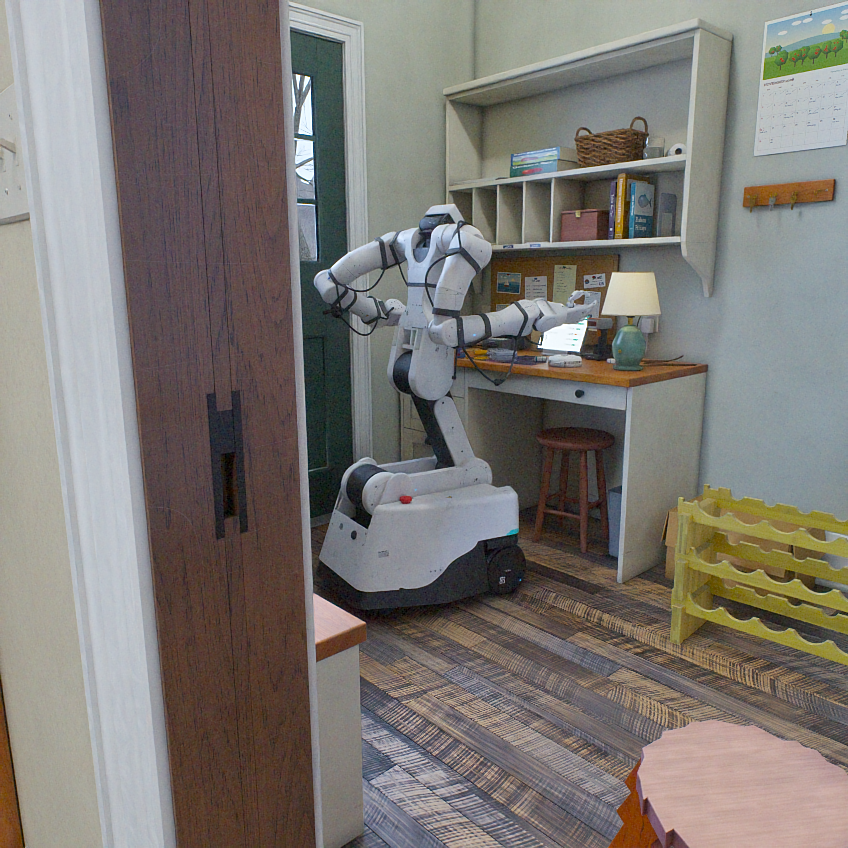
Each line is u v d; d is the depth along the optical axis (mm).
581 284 3152
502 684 1965
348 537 2402
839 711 1834
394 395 3413
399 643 2188
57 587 774
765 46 2474
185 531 559
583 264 3130
